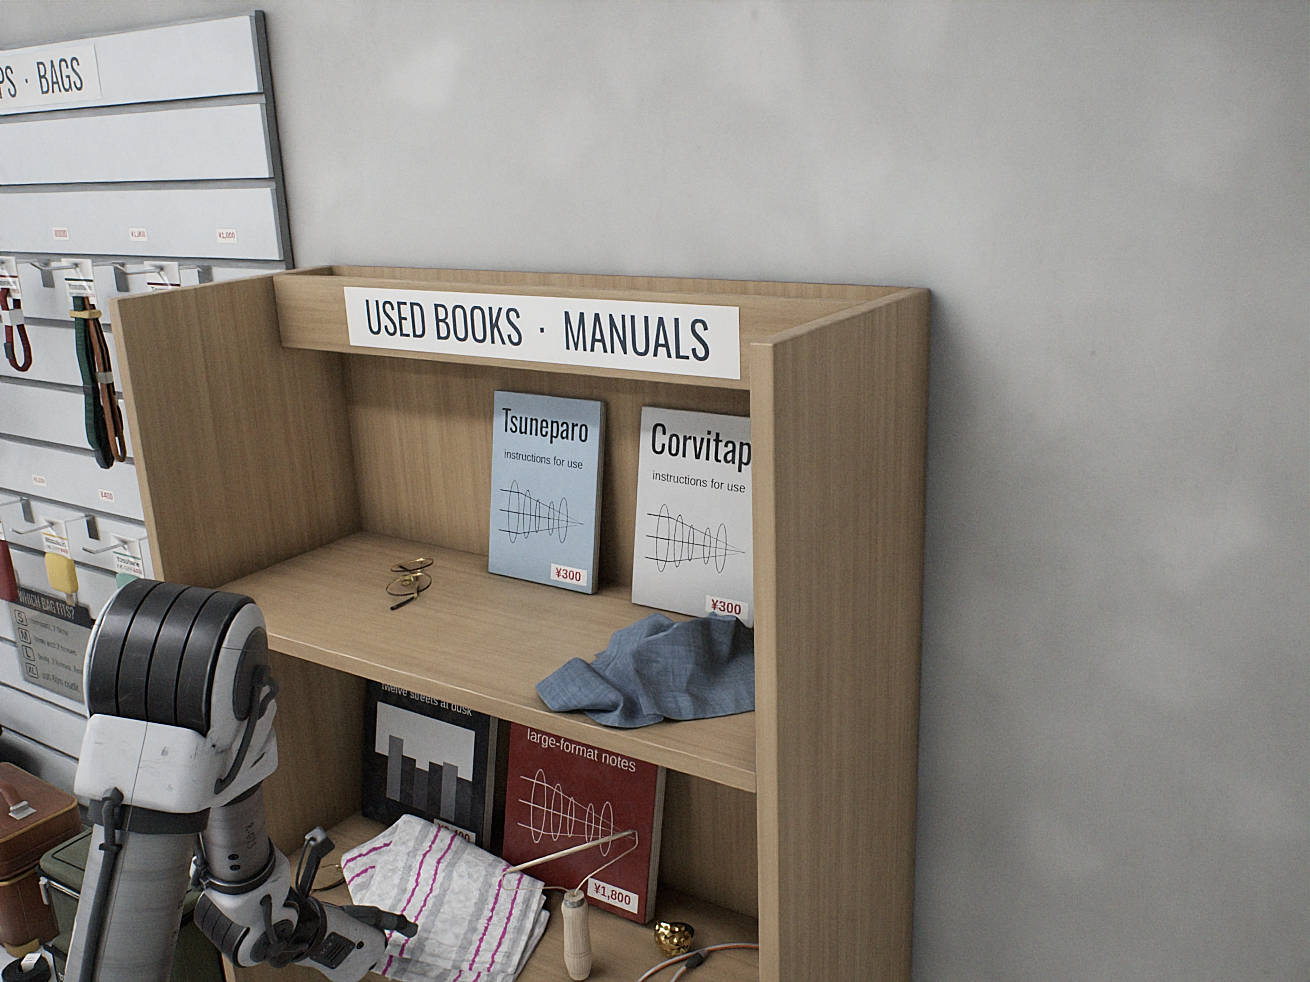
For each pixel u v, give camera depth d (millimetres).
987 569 1110
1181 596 1019
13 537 2052
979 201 1024
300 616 1284
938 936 1250
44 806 1901
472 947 1314
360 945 1204
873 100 1051
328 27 1377
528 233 1298
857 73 1052
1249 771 1026
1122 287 979
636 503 1300
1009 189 1007
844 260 1106
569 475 1307
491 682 1112
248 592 1358
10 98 1716
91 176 1658
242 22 1416
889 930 1195
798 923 996
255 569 1423
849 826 1064
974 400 1074
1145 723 1066
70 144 1666
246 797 944
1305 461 938
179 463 1317
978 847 1195
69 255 1753
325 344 1368
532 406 1326
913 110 1034
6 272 1723
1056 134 975
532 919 1354
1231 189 915
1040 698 1115
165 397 1291
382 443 1495
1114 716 1080
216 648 776
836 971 1085
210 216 1541
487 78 1273
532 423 1328
